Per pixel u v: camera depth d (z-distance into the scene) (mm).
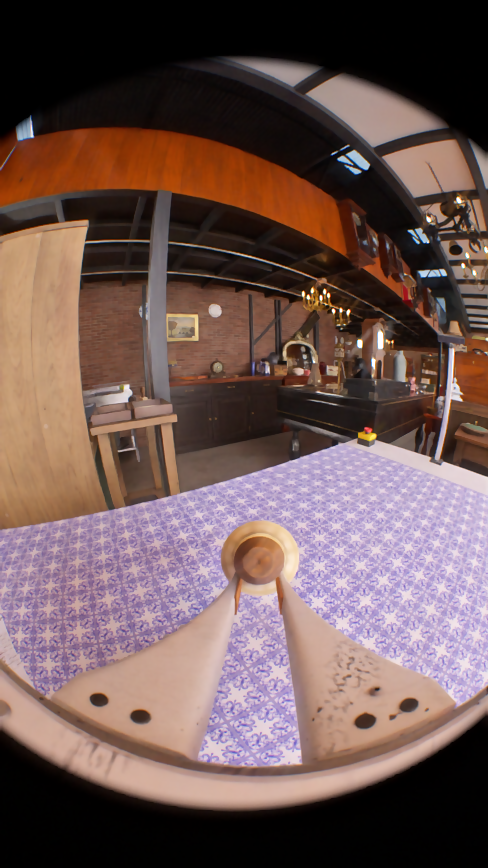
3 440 444
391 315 3999
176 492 831
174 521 505
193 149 766
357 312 4316
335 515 500
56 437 540
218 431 3205
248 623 256
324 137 1133
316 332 4376
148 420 697
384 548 365
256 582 84
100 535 431
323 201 1448
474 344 2226
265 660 195
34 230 306
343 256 1770
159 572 352
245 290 3449
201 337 3315
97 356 2633
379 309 3421
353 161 1494
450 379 603
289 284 3060
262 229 1578
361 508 512
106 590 292
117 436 2697
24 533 376
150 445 1212
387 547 365
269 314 3801
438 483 558
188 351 3276
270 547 86
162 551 406
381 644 178
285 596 85
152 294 1091
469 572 223
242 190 1087
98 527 457
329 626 55
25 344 426
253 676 172
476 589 180
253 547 81
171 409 758
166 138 626
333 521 479
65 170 450
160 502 582
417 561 305
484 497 414
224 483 686
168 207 928
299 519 500
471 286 2296
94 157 494
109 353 2707
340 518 486
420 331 4757
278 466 791
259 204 1188
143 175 742
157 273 1064
